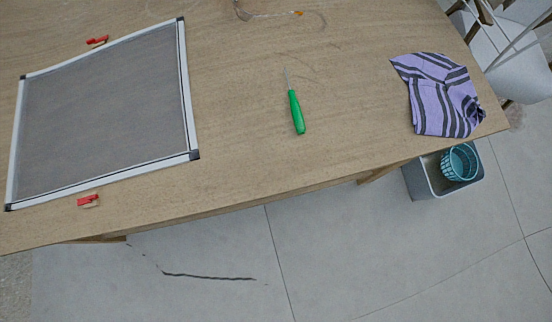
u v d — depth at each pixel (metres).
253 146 0.445
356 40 0.511
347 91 0.476
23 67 0.503
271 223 1.249
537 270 1.161
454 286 1.151
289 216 1.259
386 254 1.209
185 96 0.462
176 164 0.432
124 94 0.474
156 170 0.432
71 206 0.411
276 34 0.512
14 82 0.491
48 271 1.139
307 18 0.526
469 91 0.476
